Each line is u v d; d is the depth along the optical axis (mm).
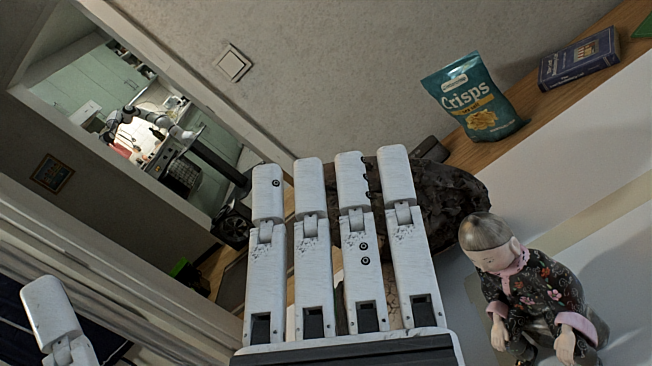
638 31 950
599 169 437
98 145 3383
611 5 1091
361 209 183
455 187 383
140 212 3658
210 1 1098
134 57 6040
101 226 3750
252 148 3277
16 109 3138
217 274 3468
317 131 1302
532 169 507
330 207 445
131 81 5158
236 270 3204
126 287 1663
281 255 176
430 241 420
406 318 149
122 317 477
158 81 6256
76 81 4487
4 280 1451
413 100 1243
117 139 4886
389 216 178
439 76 1029
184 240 3828
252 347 144
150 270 1791
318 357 133
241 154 5660
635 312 330
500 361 386
